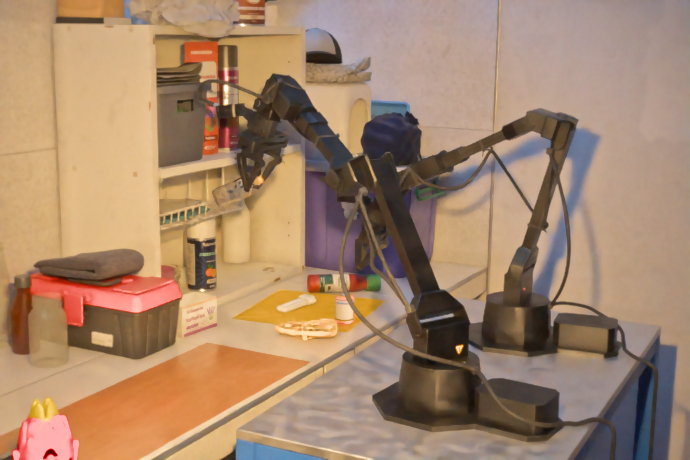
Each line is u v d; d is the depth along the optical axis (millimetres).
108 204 2063
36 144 2057
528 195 2557
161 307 1897
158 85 2084
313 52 2505
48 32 2054
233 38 2541
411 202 2472
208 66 2259
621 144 2426
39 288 1949
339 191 1709
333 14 2731
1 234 1998
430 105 2642
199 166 2134
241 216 2547
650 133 2390
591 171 2471
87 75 2032
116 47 1985
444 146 2643
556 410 1534
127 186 2031
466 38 2565
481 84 2567
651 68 2364
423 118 2658
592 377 1766
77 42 2030
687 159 2360
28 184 2048
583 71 2440
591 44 2420
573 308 2551
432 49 2613
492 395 1499
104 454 1462
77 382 1759
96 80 2023
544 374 1778
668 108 2361
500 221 2604
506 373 1781
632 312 2482
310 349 1954
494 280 2639
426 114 2652
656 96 2369
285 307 2190
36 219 2078
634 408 2520
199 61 2235
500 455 1438
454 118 2617
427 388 1556
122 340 1878
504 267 2620
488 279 2645
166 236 2455
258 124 1929
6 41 1959
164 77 2020
